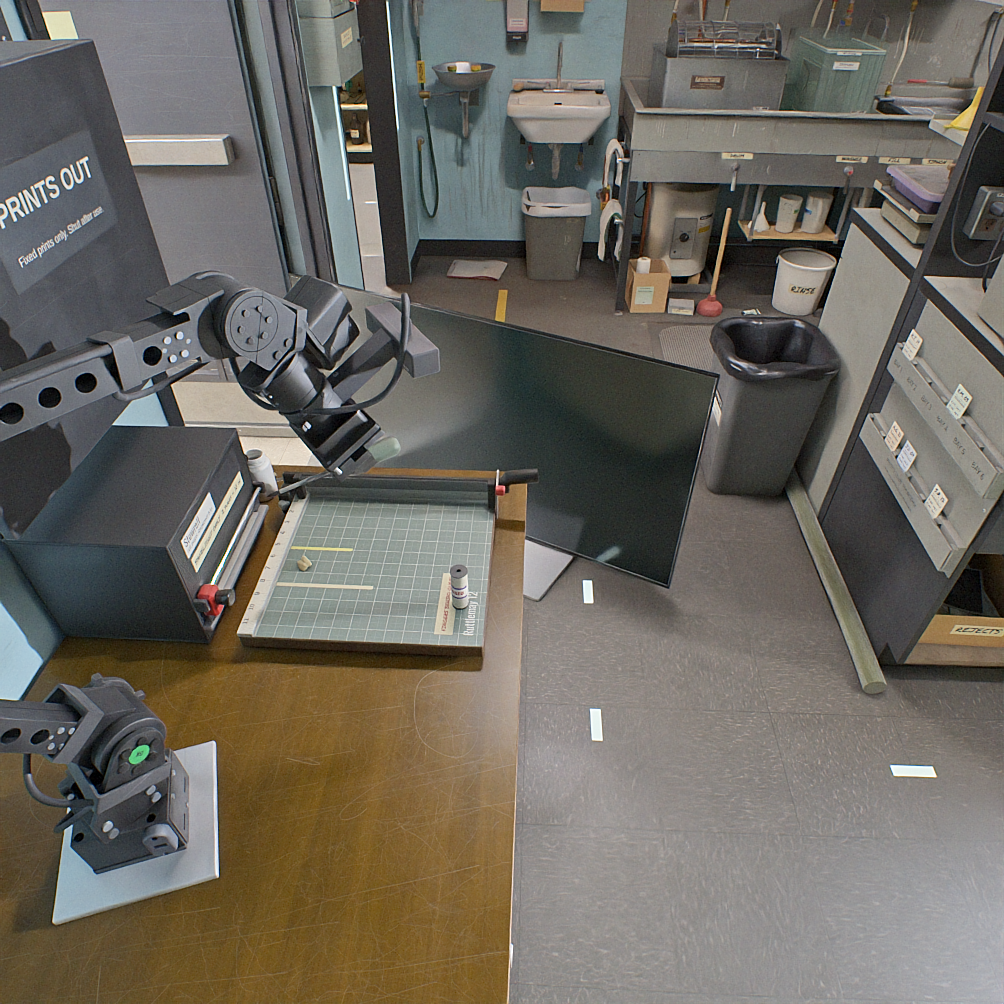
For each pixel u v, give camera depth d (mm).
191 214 2054
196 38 1749
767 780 1564
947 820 1487
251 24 1770
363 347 705
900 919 1338
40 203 717
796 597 1983
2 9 808
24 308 702
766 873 1410
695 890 1386
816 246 3713
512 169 3610
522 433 1877
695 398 1564
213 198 2020
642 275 3259
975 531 1397
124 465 946
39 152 711
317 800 785
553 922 1343
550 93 3273
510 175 3630
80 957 661
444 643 918
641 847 1453
